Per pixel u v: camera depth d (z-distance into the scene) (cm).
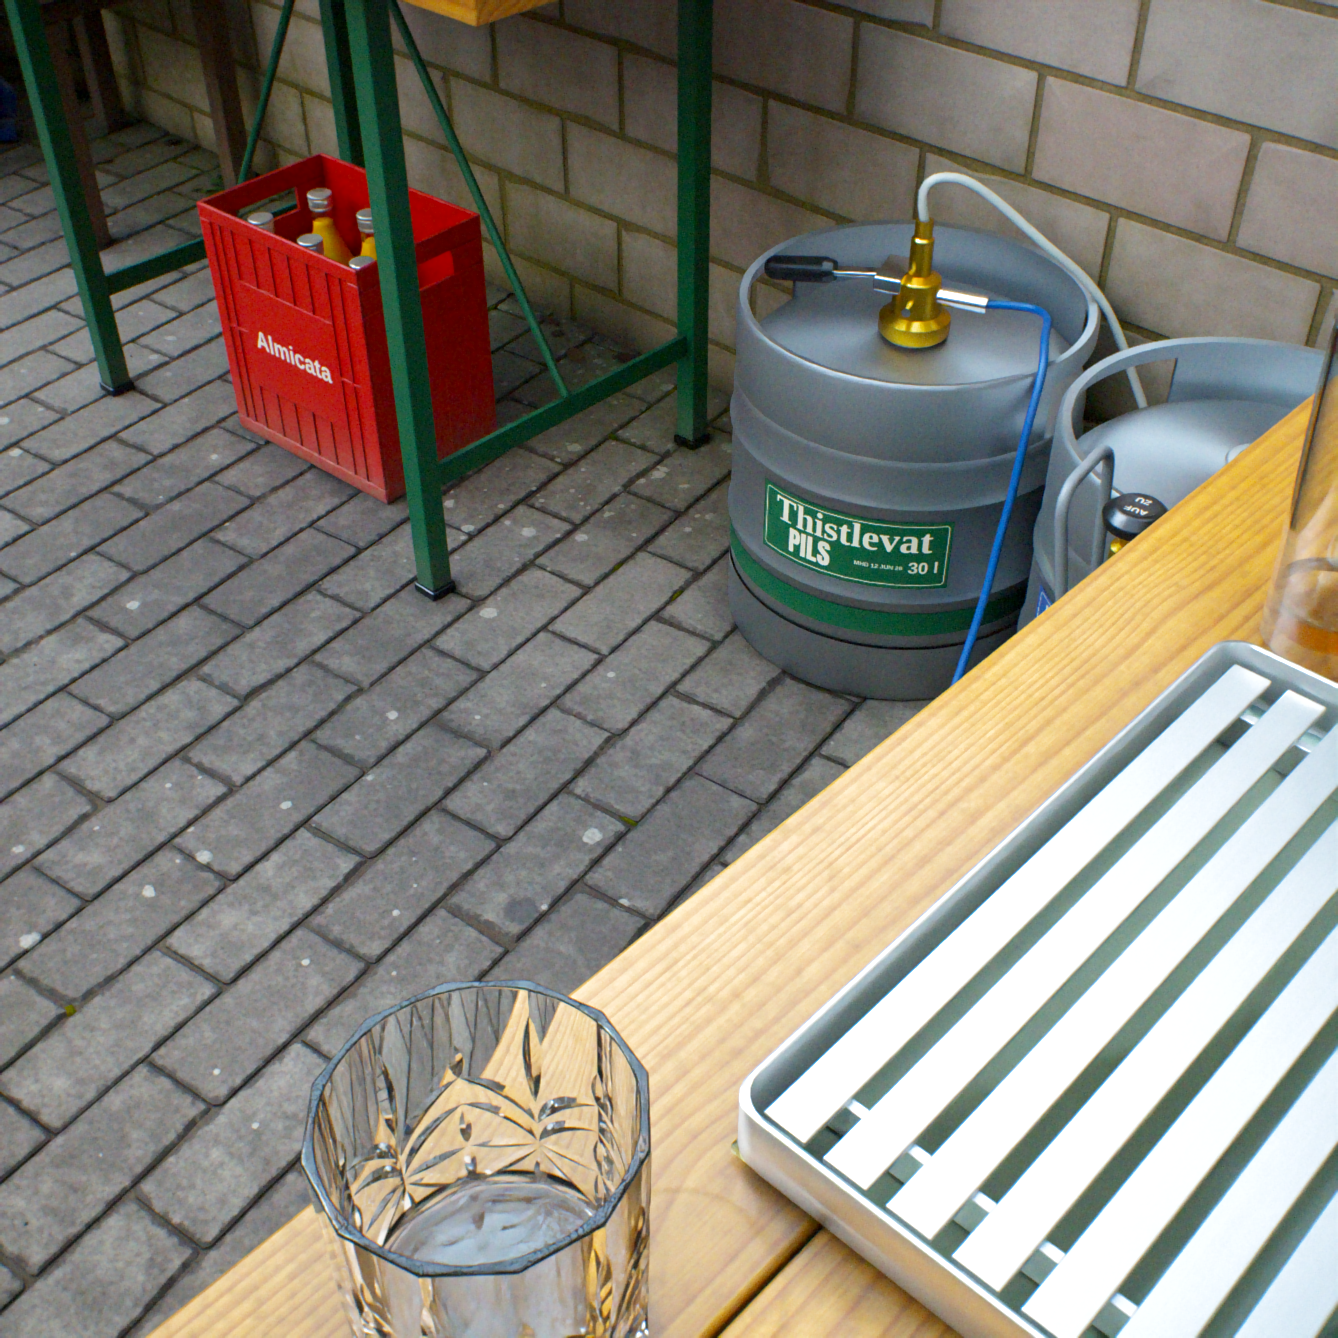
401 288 171.3
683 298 209.7
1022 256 182.5
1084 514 147.9
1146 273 178.0
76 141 259.1
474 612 195.5
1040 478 169.2
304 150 279.9
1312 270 164.7
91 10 251.4
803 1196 47.5
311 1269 47.0
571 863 164.2
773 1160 47.7
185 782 173.2
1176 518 75.9
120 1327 126.8
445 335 207.9
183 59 292.9
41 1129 140.5
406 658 189.5
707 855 165.1
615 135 225.6
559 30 223.0
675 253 228.1
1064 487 119.7
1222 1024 50.8
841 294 183.2
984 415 159.9
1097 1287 44.1
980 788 62.2
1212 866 55.9
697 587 199.3
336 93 240.7
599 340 246.5
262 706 182.6
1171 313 178.2
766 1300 46.3
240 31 276.1
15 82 327.5
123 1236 132.7
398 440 209.3
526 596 198.0
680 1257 47.3
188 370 239.6
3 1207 134.7
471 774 174.6
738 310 170.5
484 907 159.8
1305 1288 44.1
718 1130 50.6
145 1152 138.7
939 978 52.2
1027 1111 48.4
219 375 238.6
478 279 208.2
